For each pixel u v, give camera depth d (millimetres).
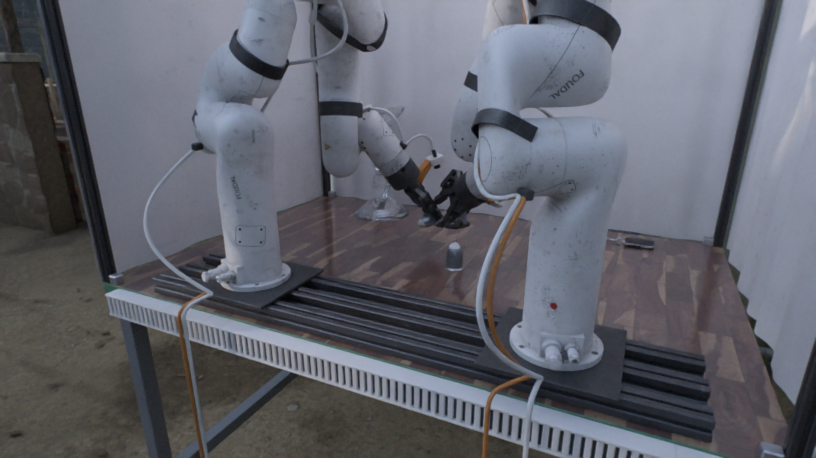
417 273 1023
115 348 2076
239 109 782
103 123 955
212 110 819
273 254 877
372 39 895
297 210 1473
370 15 863
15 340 2144
